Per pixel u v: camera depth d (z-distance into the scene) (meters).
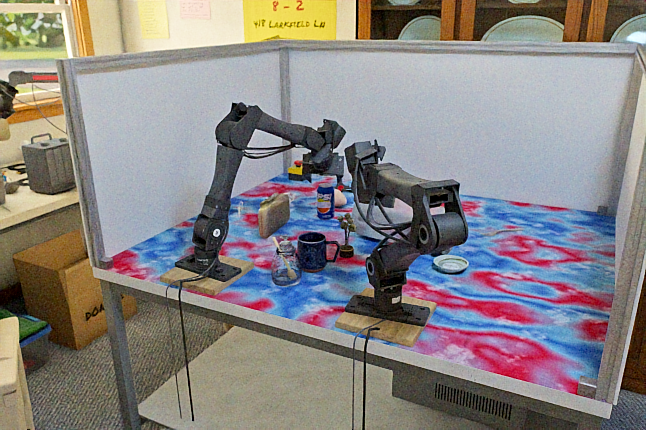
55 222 3.195
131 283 1.529
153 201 1.773
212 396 1.875
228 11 3.026
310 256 1.504
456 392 1.741
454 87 2.053
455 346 1.187
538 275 1.500
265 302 1.378
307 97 2.347
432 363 1.158
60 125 3.129
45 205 2.230
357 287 1.447
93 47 3.230
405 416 1.770
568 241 1.717
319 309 1.342
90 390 2.272
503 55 1.940
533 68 1.909
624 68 1.786
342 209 2.022
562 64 1.864
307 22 2.831
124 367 1.701
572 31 2.004
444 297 1.391
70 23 3.139
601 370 0.996
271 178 2.407
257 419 1.766
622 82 1.801
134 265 1.591
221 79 1.992
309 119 2.377
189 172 1.911
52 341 2.614
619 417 2.084
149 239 1.774
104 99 1.539
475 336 1.222
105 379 2.339
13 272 3.004
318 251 1.504
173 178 1.842
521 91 1.950
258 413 1.792
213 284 1.434
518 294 1.401
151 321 2.778
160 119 1.747
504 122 2.010
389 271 1.210
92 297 2.572
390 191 1.133
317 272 1.533
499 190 2.097
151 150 1.732
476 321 1.281
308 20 2.825
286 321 1.309
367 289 1.398
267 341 2.185
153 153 1.741
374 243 1.721
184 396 1.876
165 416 1.784
